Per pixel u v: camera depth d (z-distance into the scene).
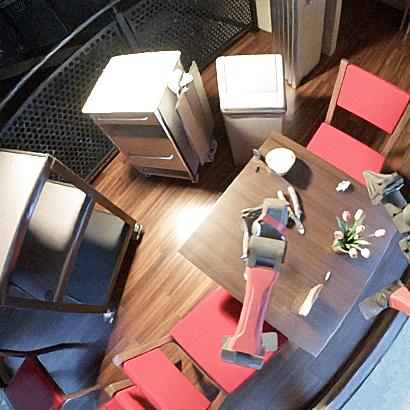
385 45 2.147
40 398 1.246
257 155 1.140
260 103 1.368
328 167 1.100
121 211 1.677
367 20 2.316
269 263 0.550
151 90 1.280
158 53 1.381
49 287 1.269
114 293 1.891
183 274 1.837
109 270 1.747
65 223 1.375
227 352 0.525
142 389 0.825
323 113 2.021
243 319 0.536
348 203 1.032
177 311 1.760
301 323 0.925
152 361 0.987
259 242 0.560
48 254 1.336
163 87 1.269
